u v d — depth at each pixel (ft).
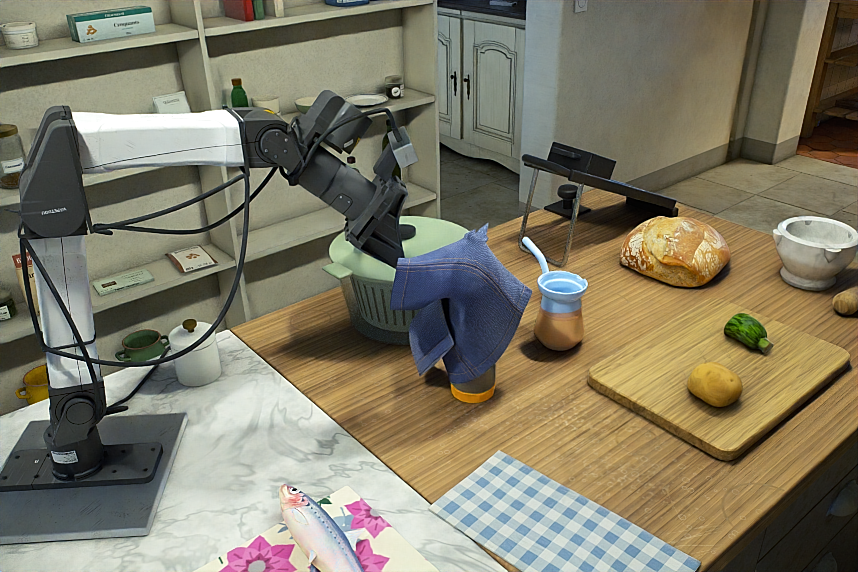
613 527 2.953
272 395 3.785
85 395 3.021
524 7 13.568
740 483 3.164
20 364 7.592
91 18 6.466
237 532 2.994
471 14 14.083
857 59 15.578
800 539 4.069
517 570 2.797
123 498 3.114
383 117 9.373
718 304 4.335
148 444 3.360
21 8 6.478
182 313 8.565
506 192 14.165
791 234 4.737
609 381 3.708
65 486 3.170
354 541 2.872
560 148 4.898
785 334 4.041
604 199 5.934
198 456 3.396
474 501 3.096
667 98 13.165
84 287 2.868
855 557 5.241
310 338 4.245
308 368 3.986
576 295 3.870
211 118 2.833
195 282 8.527
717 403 3.439
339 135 3.058
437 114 9.123
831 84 17.120
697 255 4.556
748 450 3.341
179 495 3.183
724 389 3.411
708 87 13.879
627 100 12.448
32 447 3.412
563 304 3.914
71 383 2.973
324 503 3.118
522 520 3.002
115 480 3.170
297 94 8.487
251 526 3.020
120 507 3.070
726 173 14.761
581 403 3.666
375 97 8.849
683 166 14.324
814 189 13.913
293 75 8.369
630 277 4.787
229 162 2.888
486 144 14.819
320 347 4.161
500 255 5.109
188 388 3.855
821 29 14.377
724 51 13.783
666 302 4.500
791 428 3.465
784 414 3.493
